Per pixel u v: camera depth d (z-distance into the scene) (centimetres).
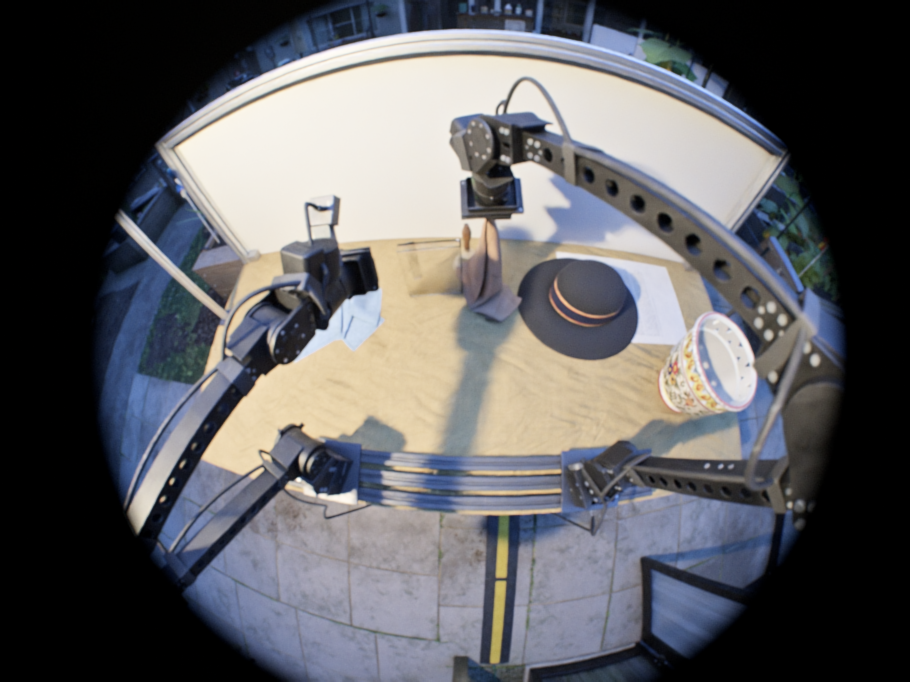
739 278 12.3
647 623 81.5
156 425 126.0
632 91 35.9
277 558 103.9
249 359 26.0
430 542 112.5
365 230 82.3
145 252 197.7
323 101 40.9
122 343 154.7
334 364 70.4
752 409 130.0
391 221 79.4
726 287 13.6
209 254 118.5
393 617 95.7
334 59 30.2
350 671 77.4
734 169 43.4
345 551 108.9
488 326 74.1
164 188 197.1
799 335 7.7
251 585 93.8
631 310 72.8
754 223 147.5
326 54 28.2
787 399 9.8
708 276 14.7
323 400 66.8
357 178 63.5
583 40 291.0
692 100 30.0
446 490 59.2
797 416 8.6
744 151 36.9
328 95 39.8
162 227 218.3
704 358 62.7
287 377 69.0
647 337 72.8
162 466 16.3
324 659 79.1
